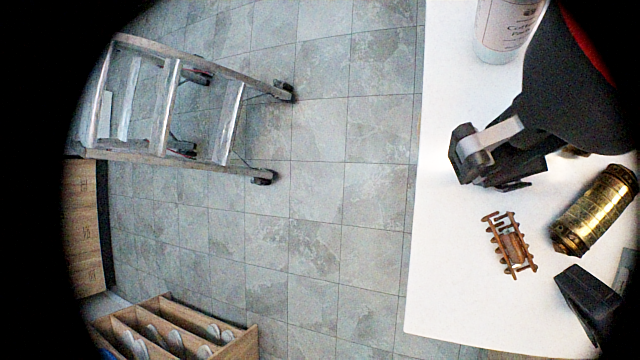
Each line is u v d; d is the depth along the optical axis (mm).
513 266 306
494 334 324
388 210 1142
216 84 1431
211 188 1507
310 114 1234
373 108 1125
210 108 1461
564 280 269
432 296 349
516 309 312
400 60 1064
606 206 230
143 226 1812
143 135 1727
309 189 1273
